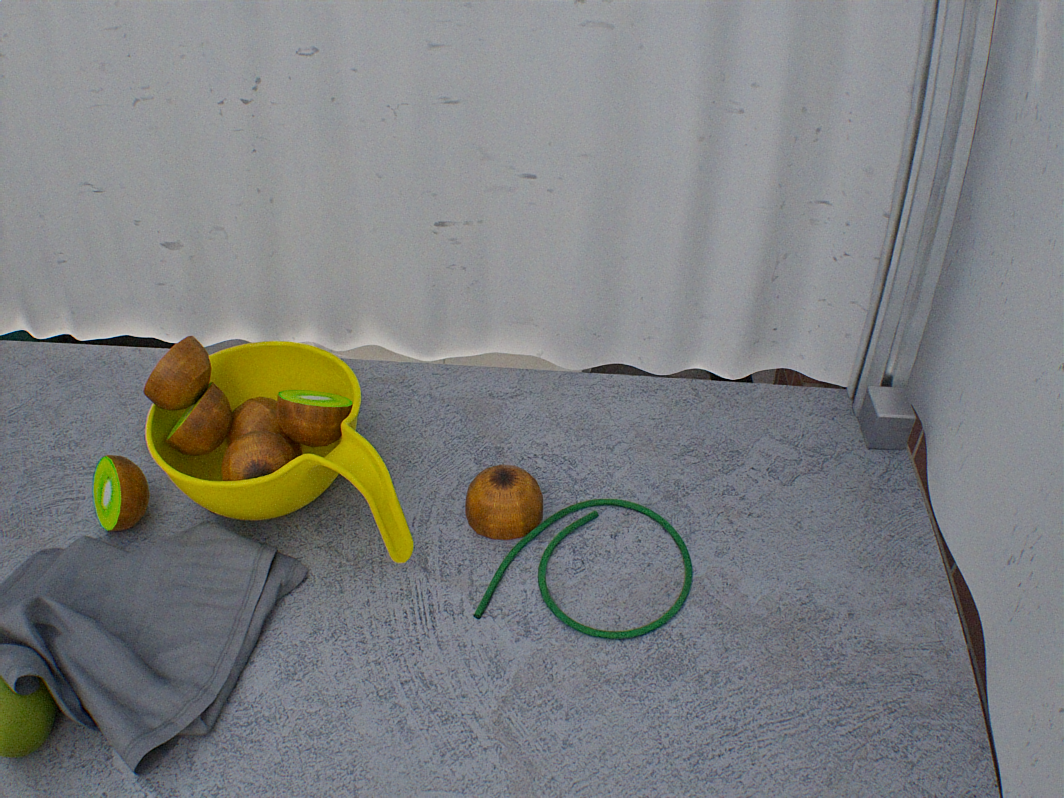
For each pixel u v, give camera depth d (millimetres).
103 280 714
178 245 669
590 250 639
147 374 703
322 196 636
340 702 447
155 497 577
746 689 454
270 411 576
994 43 479
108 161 634
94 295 720
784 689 452
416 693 455
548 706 449
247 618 479
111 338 1735
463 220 642
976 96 475
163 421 561
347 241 669
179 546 517
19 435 629
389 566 534
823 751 415
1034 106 417
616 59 545
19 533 537
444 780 409
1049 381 415
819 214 617
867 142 562
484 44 555
